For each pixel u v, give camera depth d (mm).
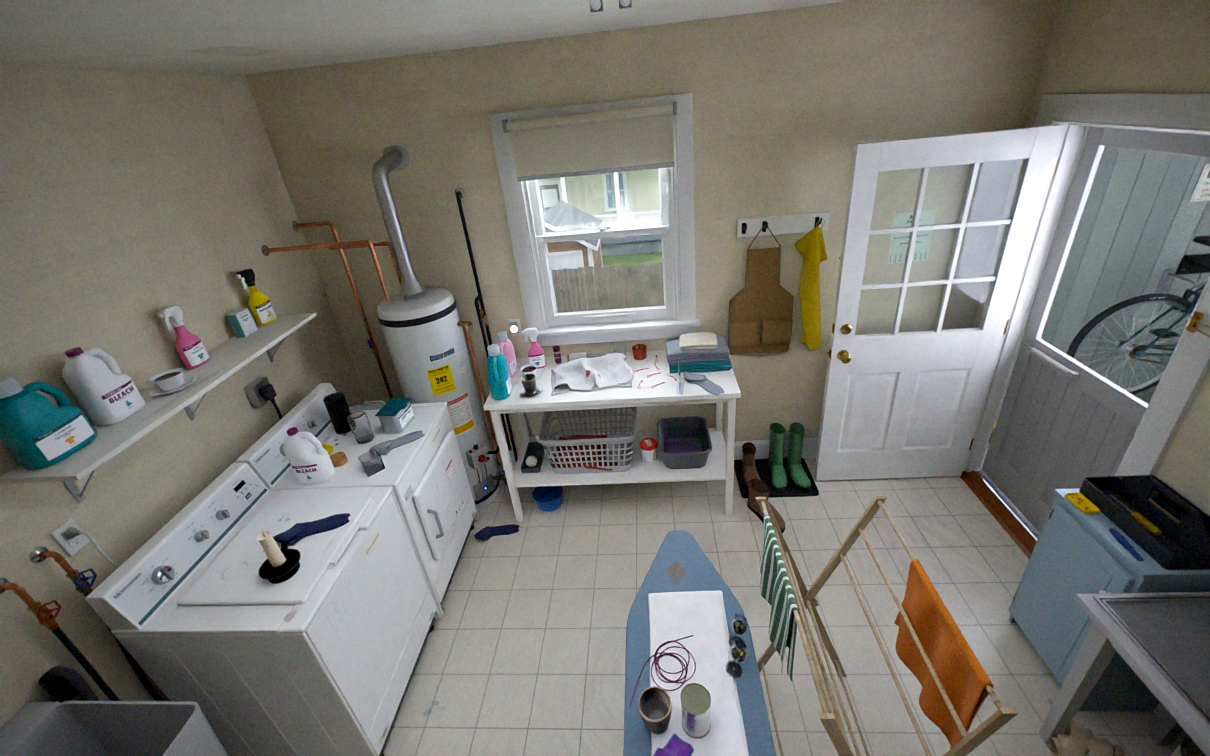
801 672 2263
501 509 3364
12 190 1622
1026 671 2177
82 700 1664
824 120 2551
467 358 3043
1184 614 1592
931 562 2695
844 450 3180
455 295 3113
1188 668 1449
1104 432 2342
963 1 2295
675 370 2919
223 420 2360
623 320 3157
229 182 2472
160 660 1771
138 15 1203
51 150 1735
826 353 3153
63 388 1730
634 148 2625
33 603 1559
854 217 2512
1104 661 1688
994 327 2738
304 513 2106
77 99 1824
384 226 2936
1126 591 1730
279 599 1731
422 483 2459
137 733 1608
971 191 2432
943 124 2530
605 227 2939
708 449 3064
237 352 2254
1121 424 2253
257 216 2638
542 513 3295
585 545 3025
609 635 2506
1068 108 2232
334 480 2317
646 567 2843
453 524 2774
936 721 1414
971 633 2343
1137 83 1937
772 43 2412
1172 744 1905
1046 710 2042
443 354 2851
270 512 2132
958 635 1299
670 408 3409
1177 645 1507
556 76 2528
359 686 1931
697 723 1261
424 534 2504
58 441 1583
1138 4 1916
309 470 2262
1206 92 1704
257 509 2189
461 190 2809
